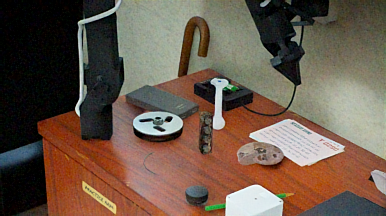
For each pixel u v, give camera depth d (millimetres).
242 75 1965
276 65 1592
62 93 1965
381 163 1686
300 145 1723
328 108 1794
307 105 1838
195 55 2070
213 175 1628
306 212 1487
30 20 1809
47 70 1904
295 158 1681
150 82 2246
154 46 2183
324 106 1801
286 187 1602
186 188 1587
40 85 1914
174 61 2140
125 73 2320
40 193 2107
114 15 1621
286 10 1602
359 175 1646
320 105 1809
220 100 1744
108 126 1716
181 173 1630
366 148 1750
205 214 1520
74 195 1760
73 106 2007
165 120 1800
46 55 1882
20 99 1899
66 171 1752
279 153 1671
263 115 1830
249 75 1947
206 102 1873
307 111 1844
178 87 1929
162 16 2118
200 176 1623
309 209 1495
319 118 1824
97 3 1581
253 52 1912
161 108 1808
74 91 1985
